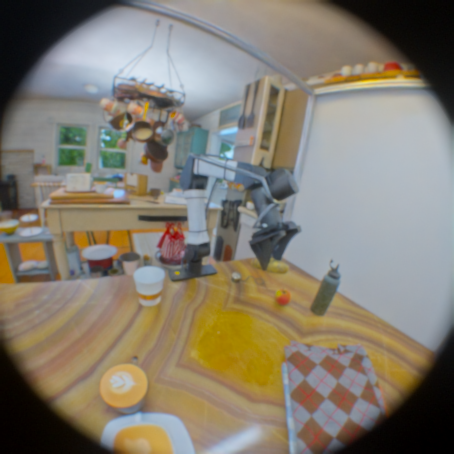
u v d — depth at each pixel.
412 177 0.463
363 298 0.624
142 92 1.055
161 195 1.713
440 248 0.390
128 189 1.574
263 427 0.232
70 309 0.400
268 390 0.309
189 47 1.364
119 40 1.178
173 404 0.257
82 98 2.746
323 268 0.789
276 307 0.582
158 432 0.171
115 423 0.186
